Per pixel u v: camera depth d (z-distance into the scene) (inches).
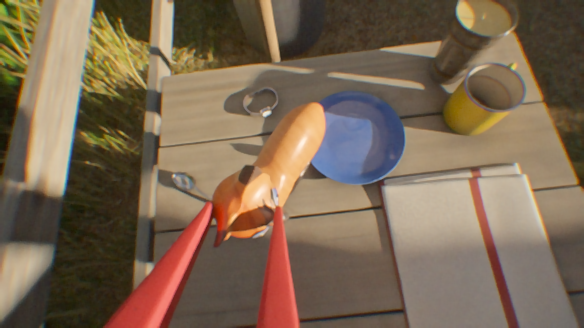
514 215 17.30
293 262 17.51
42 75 20.91
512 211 17.39
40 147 19.95
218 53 57.64
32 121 19.72
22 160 18.82
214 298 17.13
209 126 20.73
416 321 15.94
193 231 6.86
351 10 58.72
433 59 20.47
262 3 27.89
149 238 32.15
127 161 51.26
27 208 18.52
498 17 16.50
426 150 19.23
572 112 49.74
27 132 19.46
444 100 20.30
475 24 16.44
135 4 62.21
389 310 16.47
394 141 19.09
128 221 47.49
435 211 17.70
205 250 18.04
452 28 16.86
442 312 15.99
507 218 17.31
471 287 16.30
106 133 53.32
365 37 57.14
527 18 56.34
